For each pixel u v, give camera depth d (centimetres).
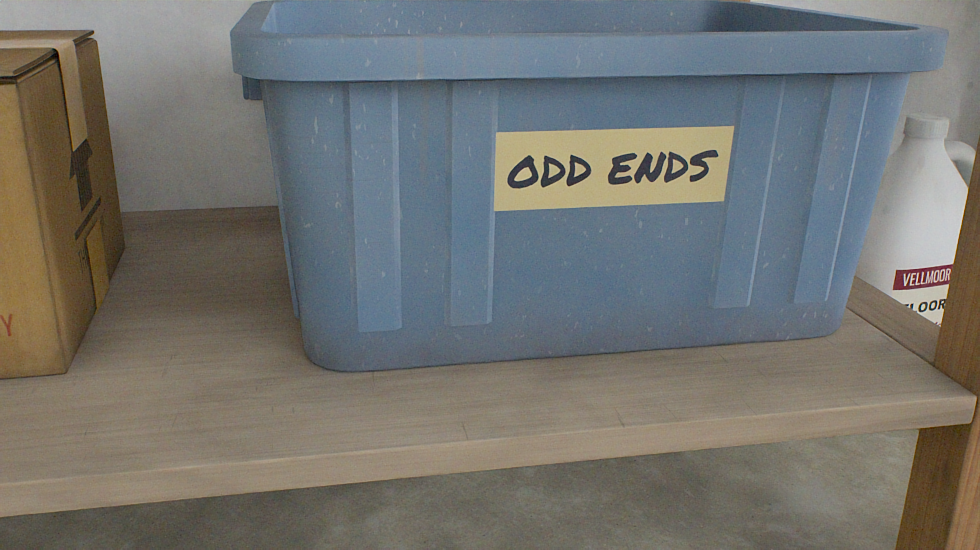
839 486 78.7
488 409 50.0
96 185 65.1
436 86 47.6
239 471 44.8
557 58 46.7
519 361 55.8
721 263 55.2
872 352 57.6
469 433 47.5
